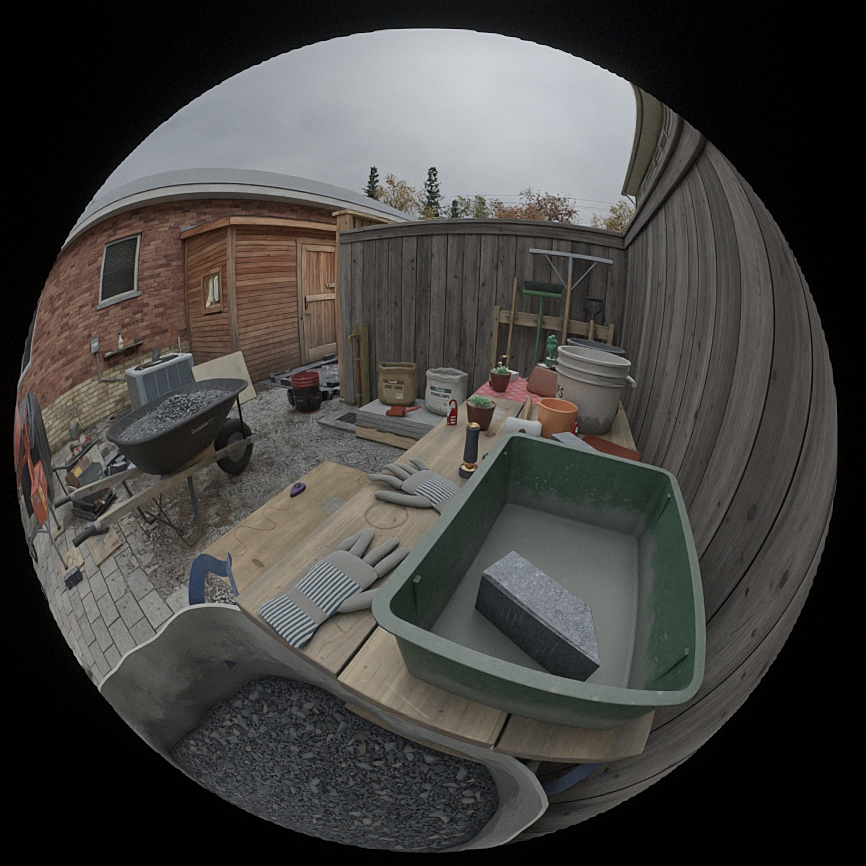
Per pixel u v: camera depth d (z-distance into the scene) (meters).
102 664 0.457
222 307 3.557
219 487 1.949
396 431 2.504
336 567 0.447
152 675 0.358
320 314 5.048
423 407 2.680
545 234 1.914
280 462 2.289
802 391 0.145
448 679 0.272
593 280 1.919
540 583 0.355
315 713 0.627
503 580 0.363
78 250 1.297
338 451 2.476
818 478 0.093
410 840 0.186
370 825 0.259
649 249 1.022
